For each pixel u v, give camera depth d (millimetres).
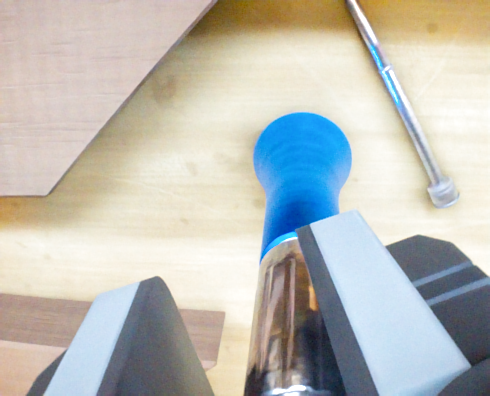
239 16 112
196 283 139
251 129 122
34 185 110
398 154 121
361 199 126
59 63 99
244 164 125
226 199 129
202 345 130
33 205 134
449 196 118
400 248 59
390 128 119
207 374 152
